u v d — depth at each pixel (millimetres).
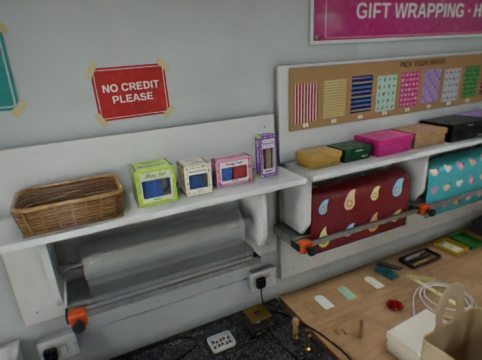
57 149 982
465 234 1931
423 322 1260
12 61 895
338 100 1345
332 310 1451
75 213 878
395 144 1332
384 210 1425
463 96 1651
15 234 866
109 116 1032
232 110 1197
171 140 1115
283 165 1310
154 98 1072
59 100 966
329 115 1347
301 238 1302
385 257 1800
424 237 1895
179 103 1112
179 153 1140
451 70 1564
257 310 1375
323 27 1244
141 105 1062
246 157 1109
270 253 1459
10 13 865
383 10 1333
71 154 1001
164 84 1073
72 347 1161
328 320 1398
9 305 1069
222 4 1079
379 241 1710
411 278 1622
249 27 1137
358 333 1326
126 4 968
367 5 1296
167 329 1348
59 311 1122
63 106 975
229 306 1448
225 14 1092
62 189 1001
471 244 1865
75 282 1095
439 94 1577
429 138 1406
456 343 1068
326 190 1298
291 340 1311
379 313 1420
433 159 1552
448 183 1557
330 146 1312
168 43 1045
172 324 1351
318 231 1300
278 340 1307
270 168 1168
